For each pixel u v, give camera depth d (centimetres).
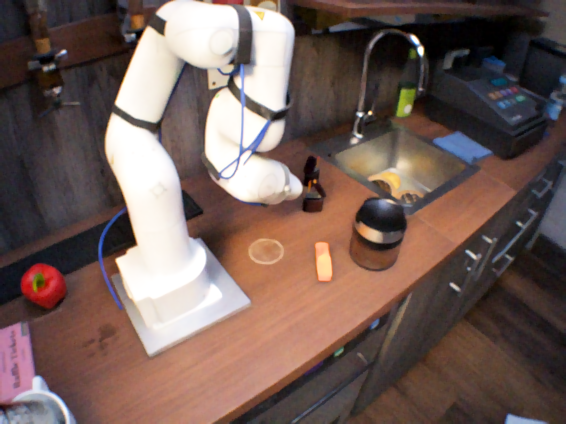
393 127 119.6
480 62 123.8
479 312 170.2
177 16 42.2
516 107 108.7
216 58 42.4
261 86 48.8
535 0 145.8
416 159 117.7
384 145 118.4
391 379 124.4
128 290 61.4
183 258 57.5
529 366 144.3
